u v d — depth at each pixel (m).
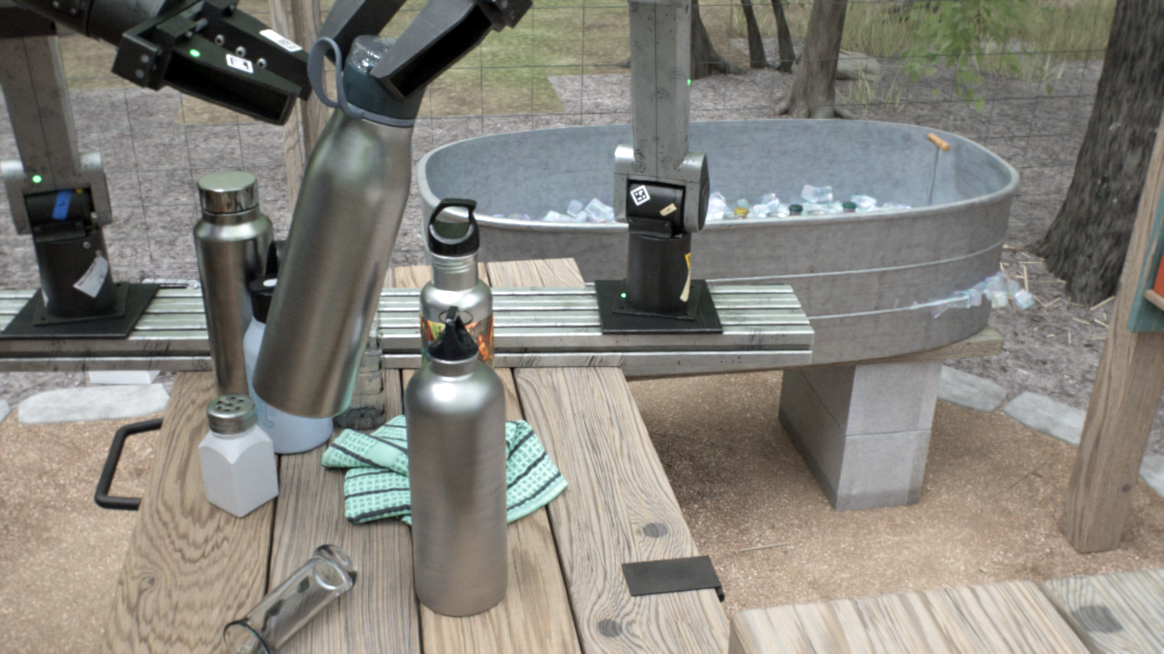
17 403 2.883
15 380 2.985
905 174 2.642
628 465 1.072
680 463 2.691
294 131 3.305
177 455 1.074
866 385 2.395
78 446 2.712
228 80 0.717
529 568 0.936
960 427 2.855
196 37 0.705
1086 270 3.523
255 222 1.052
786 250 2.104
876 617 0.631
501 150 2.503
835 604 0.640
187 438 1.101
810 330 1.235
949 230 2.177
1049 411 2.912
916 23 6.386
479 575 0.868
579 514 1.002
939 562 2.379
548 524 0.991
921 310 2.239
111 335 1.187
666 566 0.938
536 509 1.008
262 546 0.956
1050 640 0.617
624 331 1.216
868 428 2.446
